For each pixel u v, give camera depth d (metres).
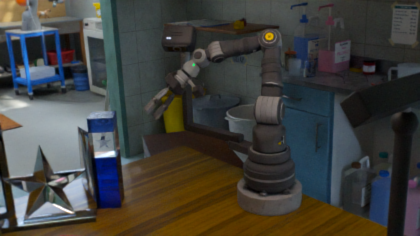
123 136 3.940
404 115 0.498
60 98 5.896
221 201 1.332
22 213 1.302
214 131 1.449
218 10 3.806
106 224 1.233
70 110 5.388
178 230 1.194
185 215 1.264
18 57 6.774
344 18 2.974
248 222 1.220
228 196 1.359
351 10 2.926
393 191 0.526
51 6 6.909
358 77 2.752
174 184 1.444
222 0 3.747
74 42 7.251
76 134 4.608
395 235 0.538
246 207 1.269
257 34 3.549
